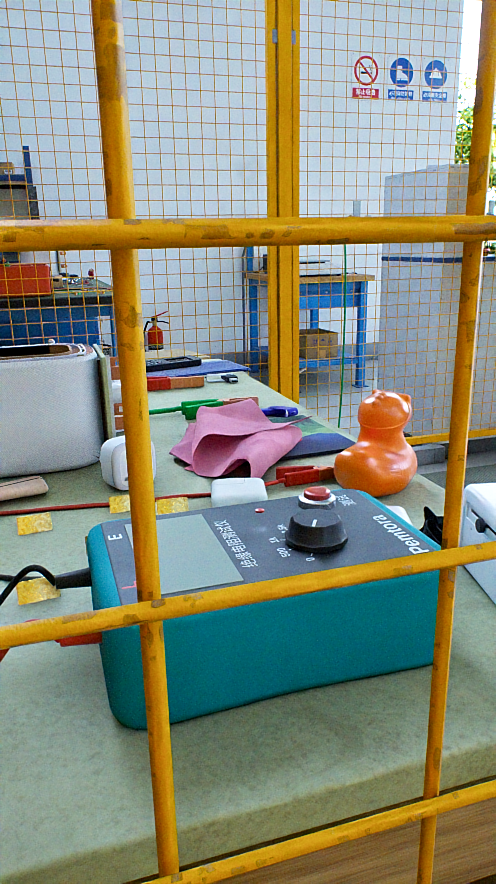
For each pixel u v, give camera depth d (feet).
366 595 1.095
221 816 0.890
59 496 2.040
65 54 14.301
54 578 1.238
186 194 15.855
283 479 2.065
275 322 8.329
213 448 2.401
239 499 1.763
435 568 0.341
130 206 0.260
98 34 0.240
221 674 1.050
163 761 0.334
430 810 0.390
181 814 0.891
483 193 0.301
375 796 0.964
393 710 1.080
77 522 1.844
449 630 0.368
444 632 0.369
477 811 1.292
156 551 0.305
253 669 1.069
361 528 1.272
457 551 0.344
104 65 0.243
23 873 0.818
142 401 0.282
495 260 9.425
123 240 0.251
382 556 1.158
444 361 9.280
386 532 1.253
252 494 1.771
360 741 1.014
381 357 11.174
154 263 16.073
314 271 14.056
